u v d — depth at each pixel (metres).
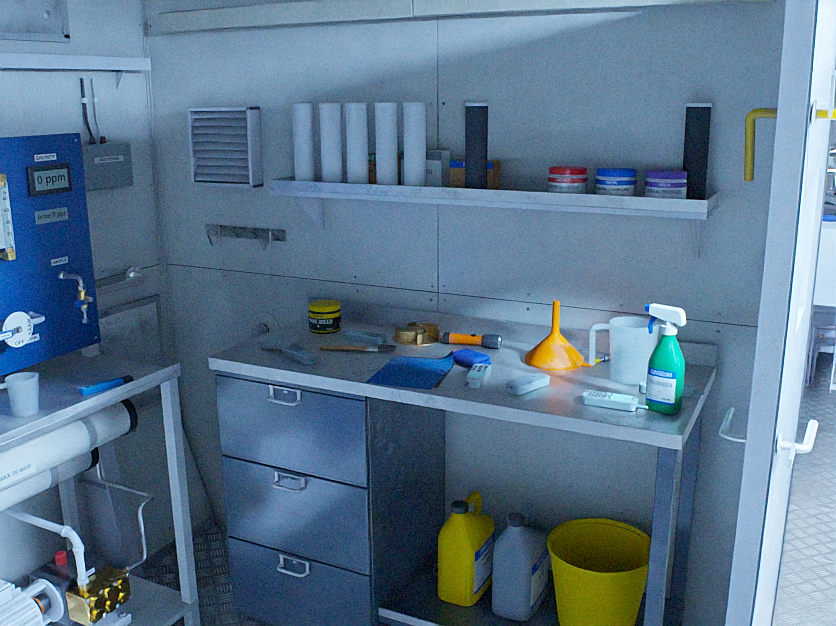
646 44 2.171
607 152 2.283
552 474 2.585
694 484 2.317
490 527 2.498
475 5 2.311
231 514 2.530
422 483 2.594
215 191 2.928
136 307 3.008
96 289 2.745
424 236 2.597
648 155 2.235
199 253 3.027
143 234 3.017
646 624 2.016
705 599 2.449
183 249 3.057
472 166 2.257
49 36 2.543
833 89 1.264
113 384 2.259
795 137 1.248
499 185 2.409
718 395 2.297
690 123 2.084
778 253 1.297
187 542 2.542
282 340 2.449
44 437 2.174
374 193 2.365
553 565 2.290
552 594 2.503
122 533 2.831
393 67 2.513
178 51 2.863
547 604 2.453
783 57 1.230
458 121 2.459
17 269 2.246
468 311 2.587
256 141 2.766
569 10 2.240
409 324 2.610
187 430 3.264
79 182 2.404
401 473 2.451
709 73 2.118
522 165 2.401
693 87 2.143
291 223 2.813
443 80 2.450
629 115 2.233
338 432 2.270
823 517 3.300
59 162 2.332
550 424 1.953
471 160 2.254
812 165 1.506
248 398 2.390
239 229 2.911
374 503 2.316
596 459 2.507
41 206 2.294
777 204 1.282
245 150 2.786
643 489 2.460
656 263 2.292
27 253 2.269
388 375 2.216
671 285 2.287
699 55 2.118
